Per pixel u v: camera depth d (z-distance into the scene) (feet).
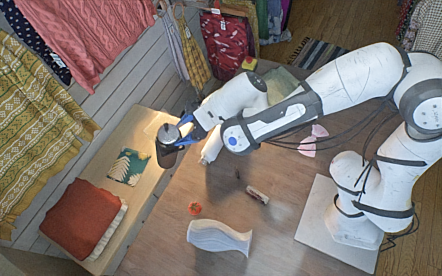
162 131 2.796
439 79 1.460
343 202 2.627
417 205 5.538
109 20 3.127
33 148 2.815
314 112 1.788
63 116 3.013
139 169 4.191
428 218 5.369
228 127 2.033
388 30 8.445
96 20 2.958
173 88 6.060
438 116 1.455
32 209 3.752
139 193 3.989
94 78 3.228
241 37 5.196
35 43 2.705
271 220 3.505
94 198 3.652
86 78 3.181
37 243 3.991
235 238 3.182
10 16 2.417
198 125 2.535
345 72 1.710
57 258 4.346
